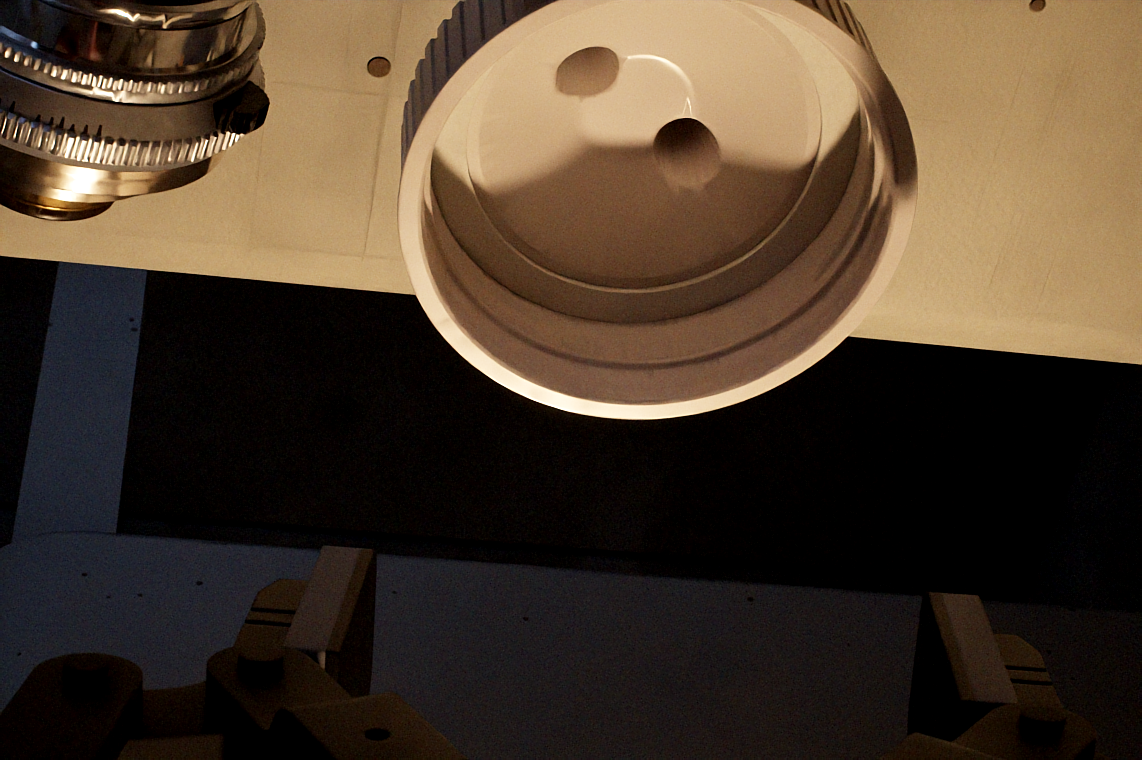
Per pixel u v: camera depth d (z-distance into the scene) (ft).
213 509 4.434
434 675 2.040
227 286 4.126
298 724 0.734
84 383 2.372
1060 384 4.411
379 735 0.733
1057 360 4.375
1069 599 4.517
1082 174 1.206
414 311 4.191
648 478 4.472
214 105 0.984
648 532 4.556
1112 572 4.321
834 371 4.349
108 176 0.973
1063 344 1.281
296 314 4.174
